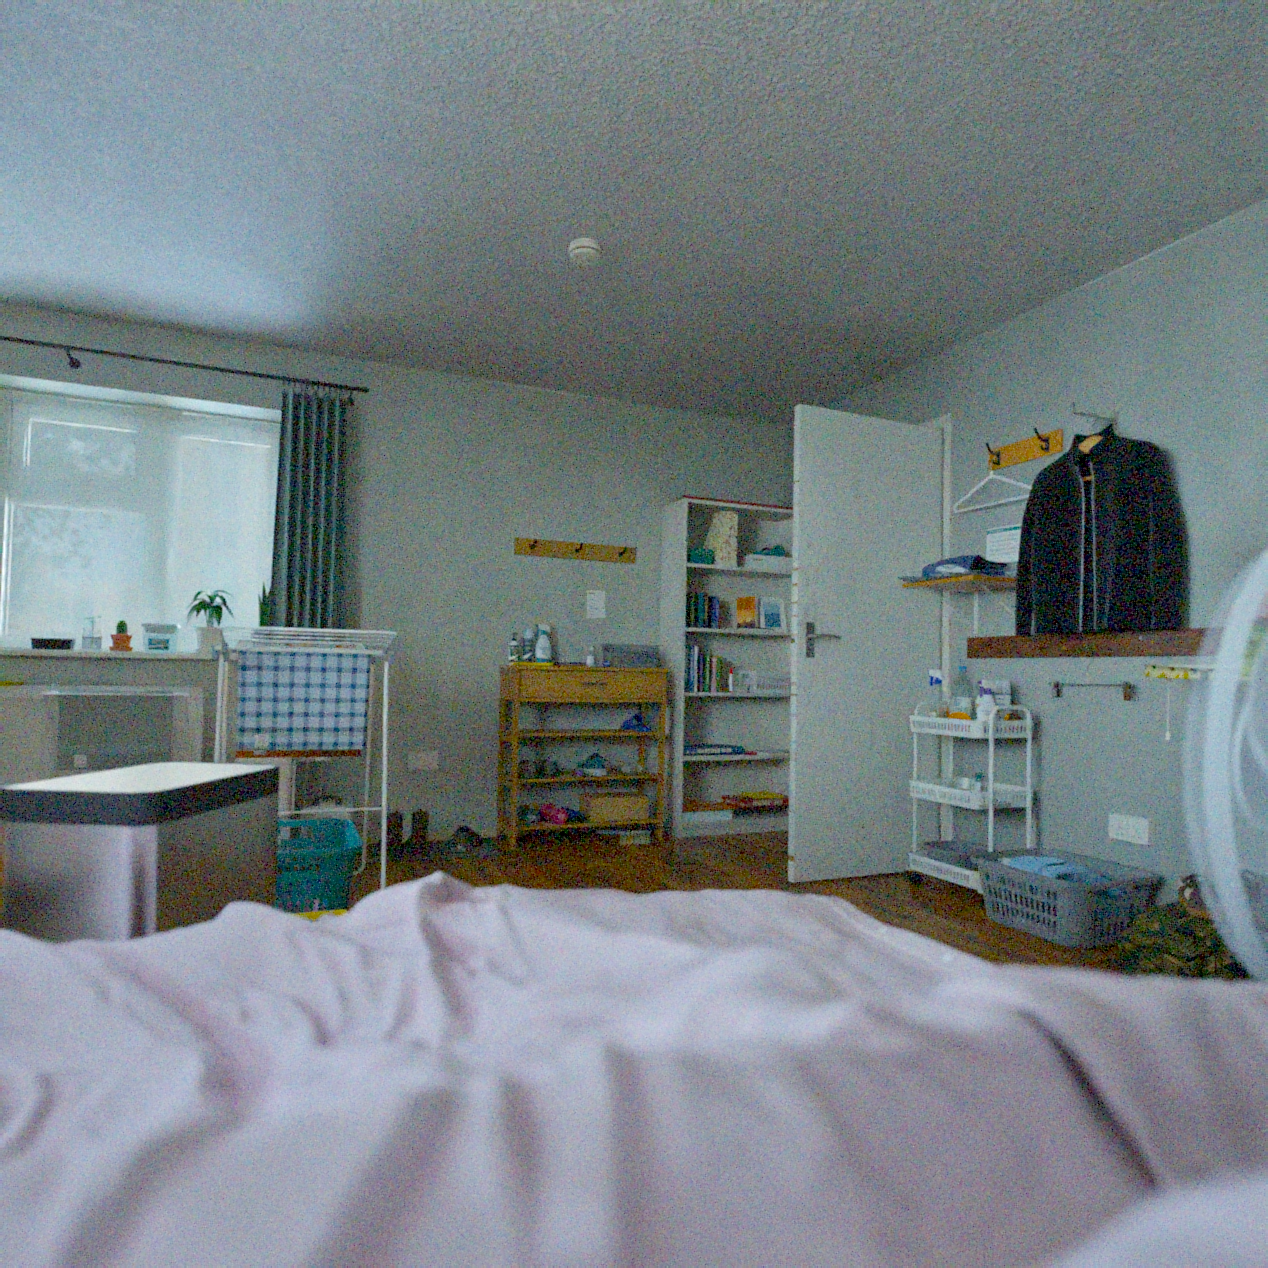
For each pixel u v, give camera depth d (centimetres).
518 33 197.6
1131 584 280.0
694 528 475.6
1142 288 295.2
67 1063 64.5
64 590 370.2
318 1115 27.6
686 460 477.8
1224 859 62.9
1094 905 266.6
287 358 396.3
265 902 163.5
